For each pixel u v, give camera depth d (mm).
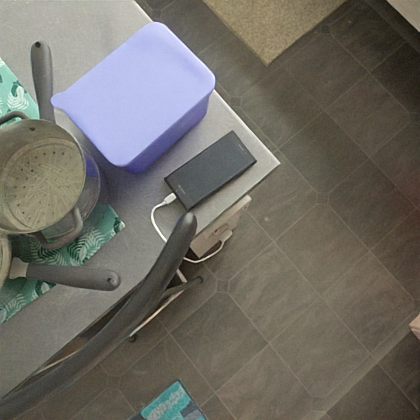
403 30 1794
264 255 1593
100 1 794
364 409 1480
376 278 1575
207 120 743
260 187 1649
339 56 1768
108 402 1485
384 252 1596
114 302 678
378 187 1649
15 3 793
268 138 1692
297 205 1634
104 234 700
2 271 595
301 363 1512
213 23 1801
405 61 1763
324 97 1729
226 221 808
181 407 1476
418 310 1551
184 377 1502
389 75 1750
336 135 1694
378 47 1777
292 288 1568
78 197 554
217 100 751
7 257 600
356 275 1578
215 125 741
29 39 777
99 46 774
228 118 744
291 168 1665
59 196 639
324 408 1481
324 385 1497
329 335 1532
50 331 668
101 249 695
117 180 720
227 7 1811
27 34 779
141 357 1517
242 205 796
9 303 677
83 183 560
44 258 692
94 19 785
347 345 1525
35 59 666
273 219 1622
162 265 591
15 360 659
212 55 1769
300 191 1646
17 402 554
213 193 711
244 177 721
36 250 694
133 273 687
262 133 1696
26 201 638
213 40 1784
